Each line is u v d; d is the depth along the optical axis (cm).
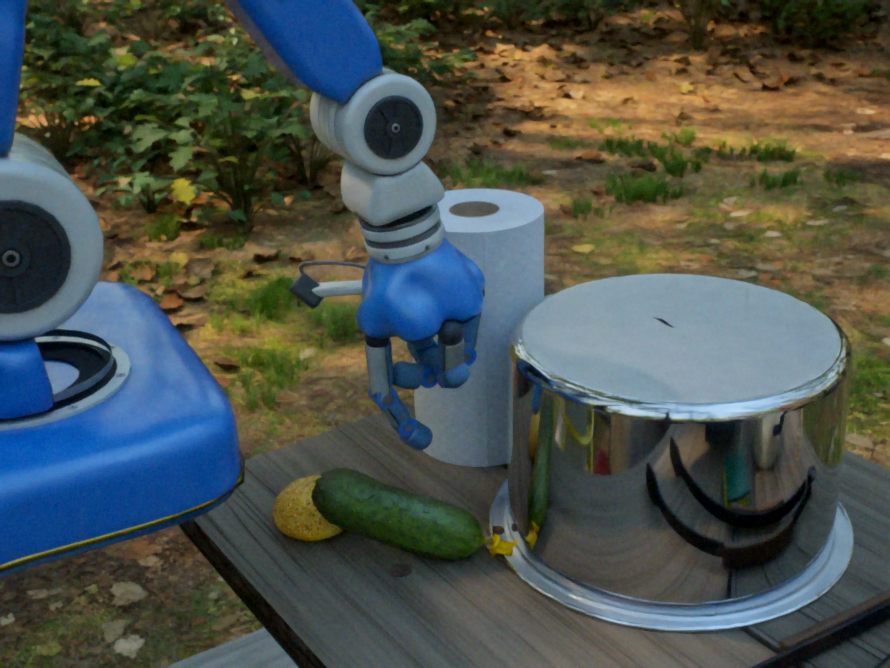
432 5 722.5
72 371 80.0
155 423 73.5
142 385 77.8
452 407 108.4
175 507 73.7
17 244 69.4
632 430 83.4
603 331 94.1
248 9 74.1
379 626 89.4
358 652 86.7
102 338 81.7
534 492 92.2
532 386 88.7
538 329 94.9
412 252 85.4
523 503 94.4
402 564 96.5
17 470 69.1
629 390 84.7
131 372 79.6
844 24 666.2
